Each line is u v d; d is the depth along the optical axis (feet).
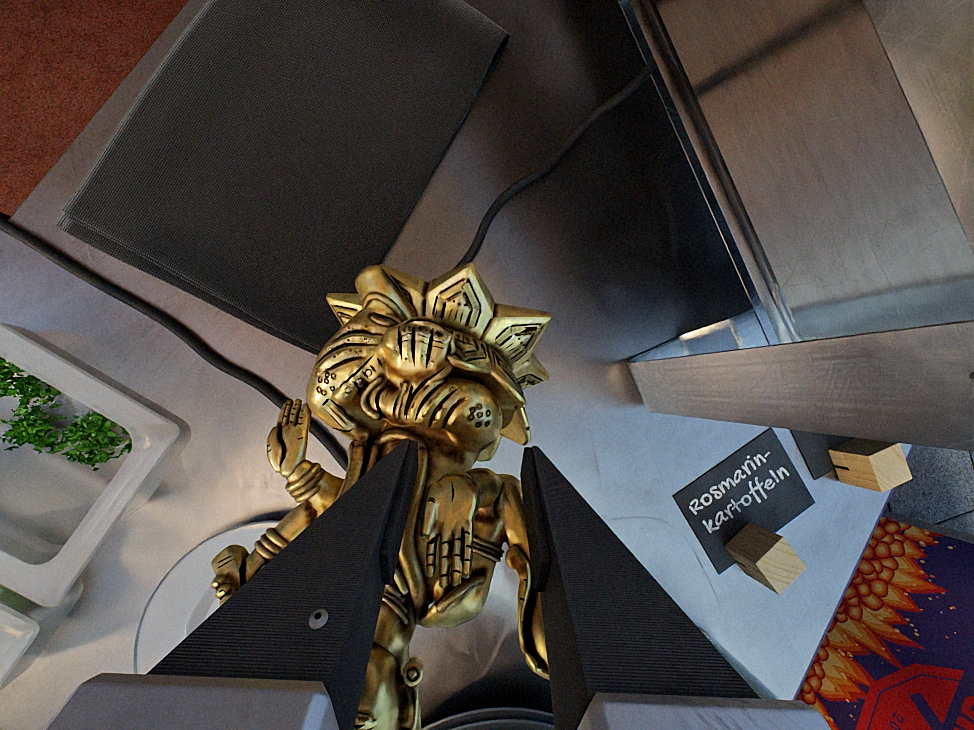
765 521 0.980
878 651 3.529
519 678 0.889
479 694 0.877
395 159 0.897
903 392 0.383
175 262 0.822
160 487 0.820
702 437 0.975
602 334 0.954
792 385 0.501
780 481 0.990
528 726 0.790
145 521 0.813
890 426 0.408
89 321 0.820
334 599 0.175
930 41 0.281
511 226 0.940
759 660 0.962
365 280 0.337
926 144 0.305
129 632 0.798
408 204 0.900
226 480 0.836
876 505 1.025
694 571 0.954
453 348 0.317
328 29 0.895
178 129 0.838
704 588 0.955
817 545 0.998
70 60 3.500
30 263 0.812
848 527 1.011
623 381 0.957
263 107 0.868
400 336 0.311
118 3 3.575
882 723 3.283
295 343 0.857
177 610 0.776
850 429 0.451
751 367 0.553
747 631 0.963
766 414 0.563
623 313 0.964
